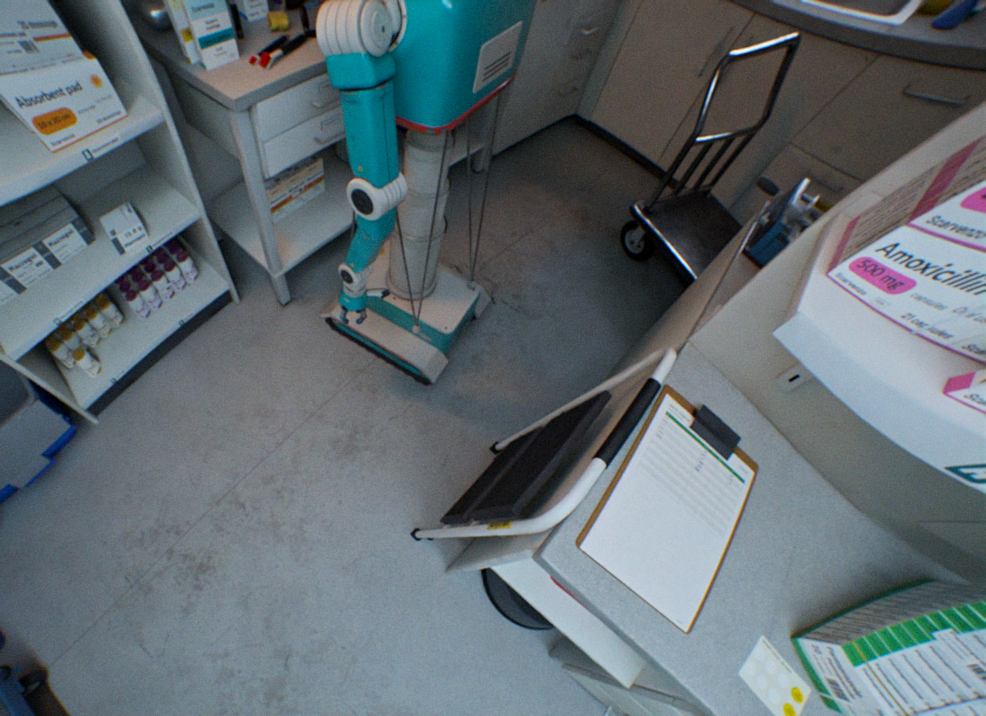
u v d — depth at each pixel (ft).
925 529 1.929
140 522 4.451
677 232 5.732
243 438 4.949
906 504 1.902
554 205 6.921
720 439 2.085
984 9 4.736
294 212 5.439
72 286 3.559
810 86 5.062
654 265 6.695
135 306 4.595
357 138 2.295
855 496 2.064
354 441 5.078
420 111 2.354
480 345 5.718
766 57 5.140
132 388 5.012
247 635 4.177
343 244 6.122
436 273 5.096
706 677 1.677
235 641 4.136
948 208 0.954
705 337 2.259
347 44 1.780
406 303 4.894
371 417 5.205
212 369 5.219
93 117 2.691
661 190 5.382
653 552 1.867
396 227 4.096
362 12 1.674
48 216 3.440
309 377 5.311
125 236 3.607
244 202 5.448
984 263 0.982
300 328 5.546
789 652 1.746
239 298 5.629
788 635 1.776
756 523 1.984
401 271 4.531
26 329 3.345
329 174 5.773
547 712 4.164
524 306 6.031
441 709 4.103
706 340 2.267
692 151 6.620
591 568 1.831
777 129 5.507
